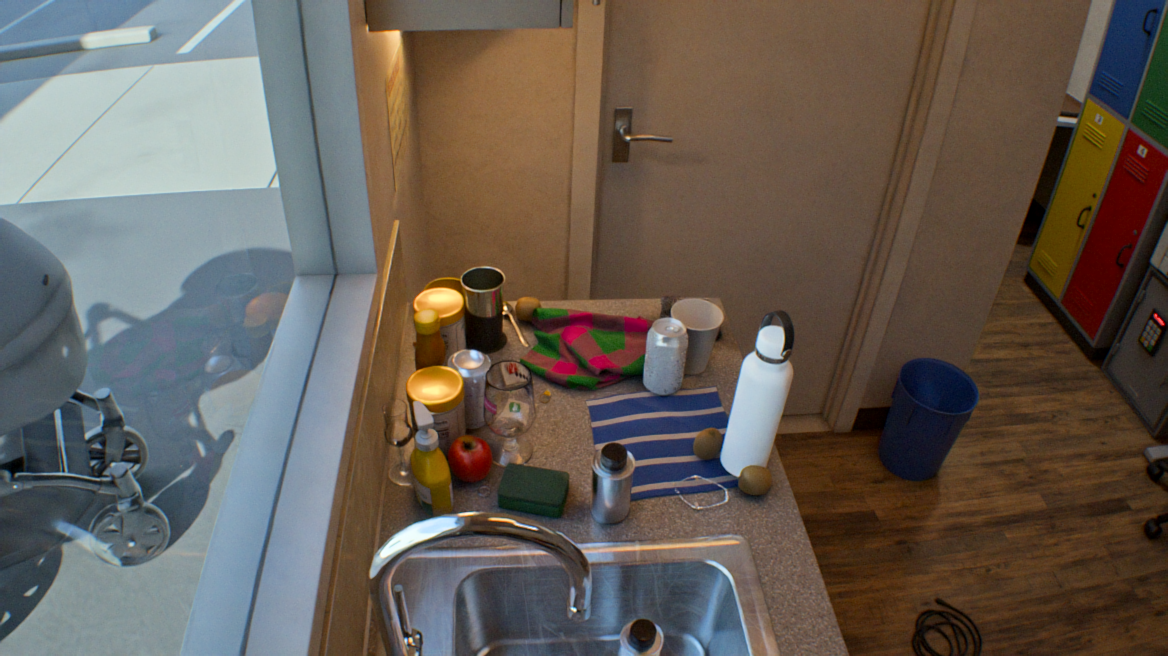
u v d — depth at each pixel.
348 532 0.883
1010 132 1.915
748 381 1.079
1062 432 2.550
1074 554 2.115
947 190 2.016
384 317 1.216
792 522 1.110
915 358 2.386
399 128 1.460
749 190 2.070
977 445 2.502
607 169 2.005
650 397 1.318
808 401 2.571
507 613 1.091
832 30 1.808
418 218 1.799
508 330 1.454
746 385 1.086
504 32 1.692
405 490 1.140
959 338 2.350
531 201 1.958
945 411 2.405
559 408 1.292
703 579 1.073
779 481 1.174
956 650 1.879
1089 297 2.860
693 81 1.873
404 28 1.094
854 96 1.919
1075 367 2.850
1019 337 3.000
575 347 1.371
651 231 2.128
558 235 2.024
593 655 1.114
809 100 1.920
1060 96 1.853
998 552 2.137
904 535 2.200
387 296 1.252
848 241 2.192
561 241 2.036
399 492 1.137
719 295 2.276
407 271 1.582
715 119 1.939
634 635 1.009
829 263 2.234
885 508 2.285
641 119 1.927
